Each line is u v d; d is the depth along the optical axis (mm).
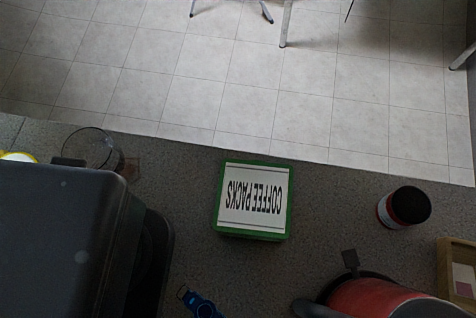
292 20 1903
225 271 551
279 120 1671
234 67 1790
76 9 1950
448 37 1845
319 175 610
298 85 1744
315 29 1878
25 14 1930
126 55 1826
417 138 1627
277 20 1904
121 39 1867
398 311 330
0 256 274
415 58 1799
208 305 530
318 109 1691
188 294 529
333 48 1828
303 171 613
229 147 1620
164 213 588
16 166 304
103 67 1799
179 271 552
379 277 527
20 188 295
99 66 1802
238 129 1655
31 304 261
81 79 1773
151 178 612
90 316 278
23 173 300
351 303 426
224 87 1745
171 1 1966
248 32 1875
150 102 1716
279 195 520
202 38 1863
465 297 529
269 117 1678
